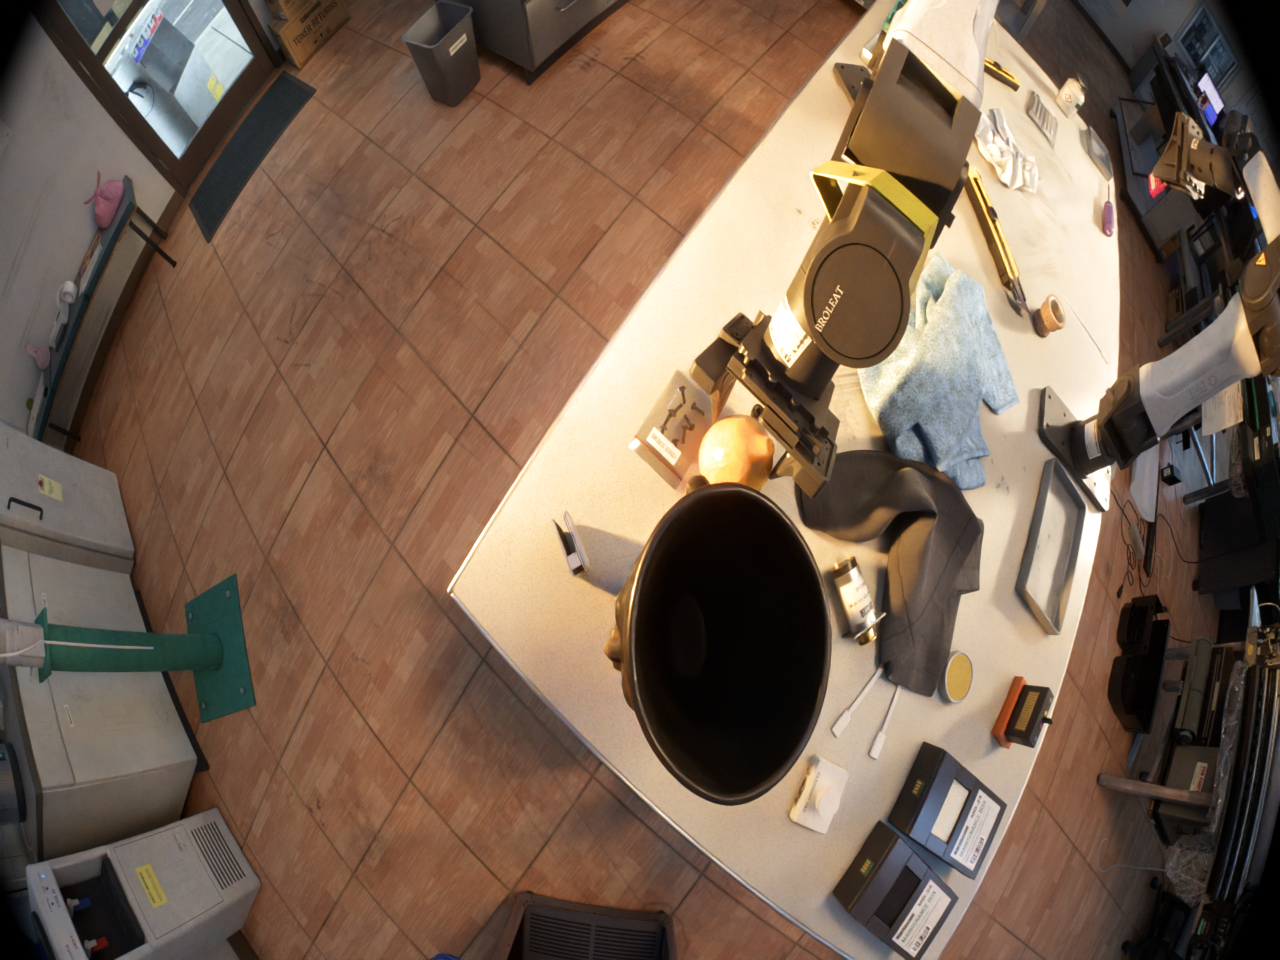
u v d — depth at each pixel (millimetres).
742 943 1039
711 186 1441
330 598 1211
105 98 758
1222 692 533
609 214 1419
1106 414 364
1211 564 1018
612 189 1437
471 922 1049
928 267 481
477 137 1494
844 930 367
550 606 431
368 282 1392
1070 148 579
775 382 294
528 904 1034
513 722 1159
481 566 438
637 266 1383
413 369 1331
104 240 1013
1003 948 953
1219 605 1061
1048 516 437
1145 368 306
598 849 1099
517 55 1425
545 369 1326
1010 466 453
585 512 446
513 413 1304
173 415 1326
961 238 510
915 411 413
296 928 1001
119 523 1141
